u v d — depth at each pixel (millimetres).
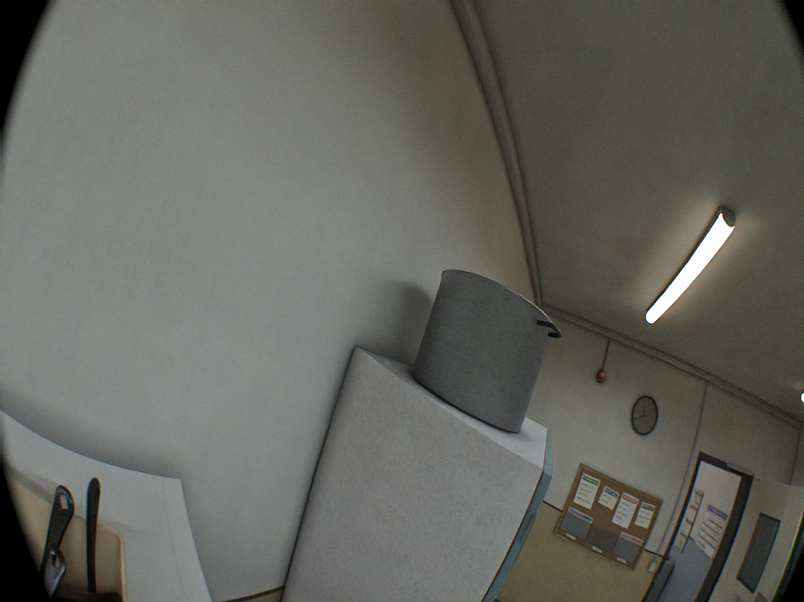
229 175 302
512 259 1501
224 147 284
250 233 352
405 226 655
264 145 335
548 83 709
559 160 980
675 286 973
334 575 449
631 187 818
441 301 597
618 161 772
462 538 355
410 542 395
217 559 344
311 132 395
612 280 1480
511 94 840
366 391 535
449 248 857
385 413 497
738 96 206
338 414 561
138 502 164
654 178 695
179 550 170
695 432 1387
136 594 73
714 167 431
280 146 357
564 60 601
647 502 1509
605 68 529
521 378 502
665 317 1352
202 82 226
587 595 1522
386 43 460
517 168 1143
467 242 956
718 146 371
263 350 410
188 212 263
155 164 205
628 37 400
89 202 128
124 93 134
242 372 381
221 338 340
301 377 490
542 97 773
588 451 2030
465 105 754
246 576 411
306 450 532
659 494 1462
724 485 1240
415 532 397
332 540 478
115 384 188
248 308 374
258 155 331
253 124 310
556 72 655
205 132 254
